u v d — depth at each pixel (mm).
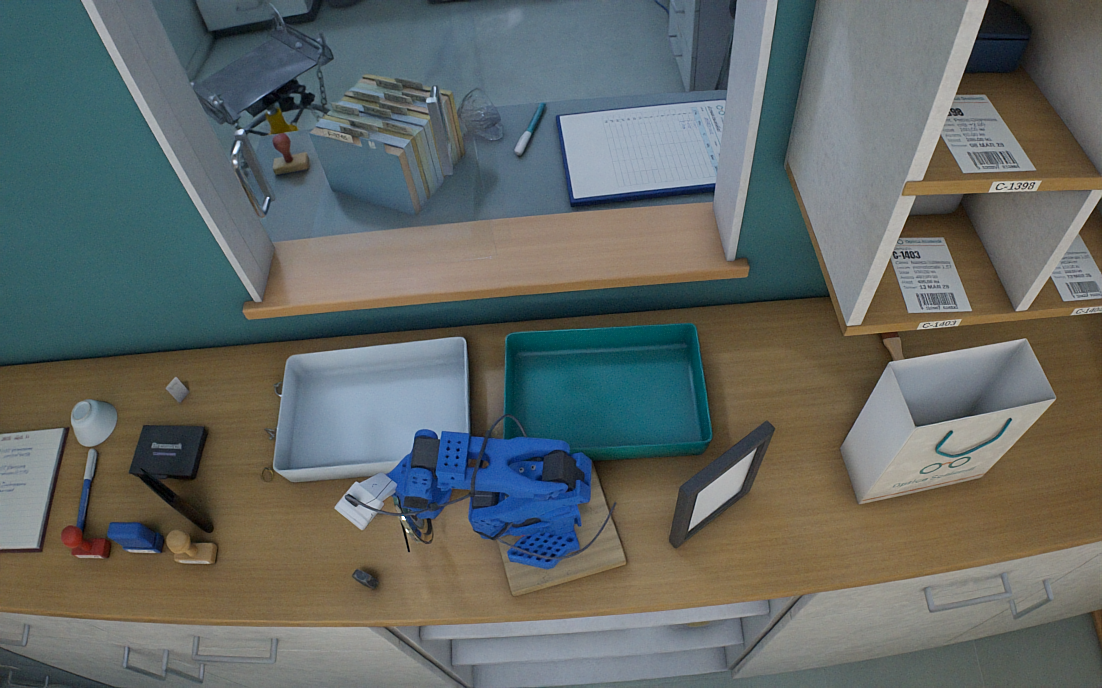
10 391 1103
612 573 882
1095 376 980
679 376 1035
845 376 1018
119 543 894
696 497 773
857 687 1550
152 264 959
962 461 839
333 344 1112
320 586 892
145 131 769
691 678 1603
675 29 2747
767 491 929
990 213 741
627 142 1206
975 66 620
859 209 652
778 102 798
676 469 957
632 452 943
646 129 1222
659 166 1167
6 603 882
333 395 1055
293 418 1027
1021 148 566
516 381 1048
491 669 1548
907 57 512
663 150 1189
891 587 906
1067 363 998
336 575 900
